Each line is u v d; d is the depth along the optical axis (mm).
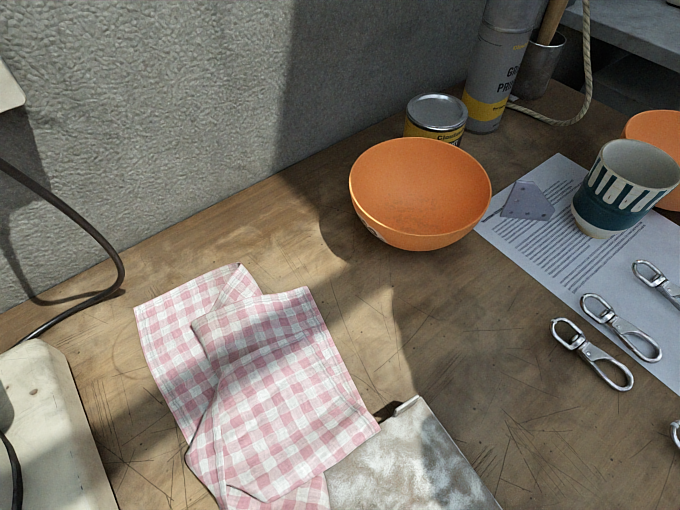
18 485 257
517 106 610
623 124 592
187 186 463
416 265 441
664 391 351
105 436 337
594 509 298
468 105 556
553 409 344
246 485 286
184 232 476
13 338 394
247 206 500
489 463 320
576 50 881
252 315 386
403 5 486
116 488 313
